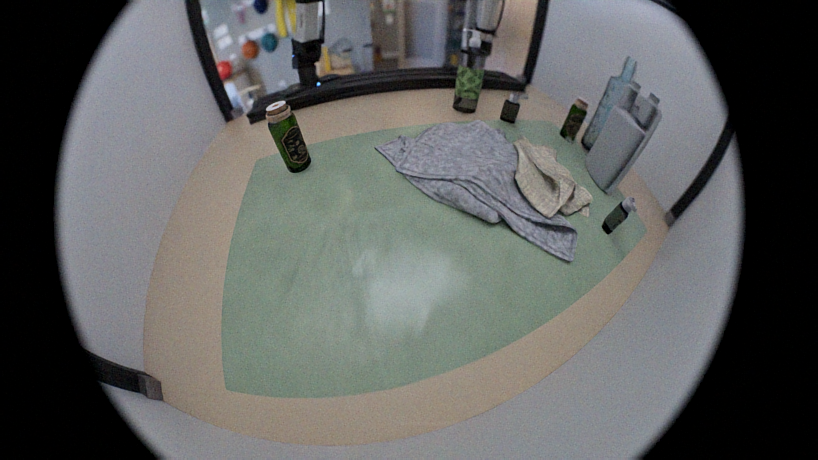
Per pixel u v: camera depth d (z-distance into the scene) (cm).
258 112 48.5
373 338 18.3
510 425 8.6
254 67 151.5
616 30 20.9
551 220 24.6
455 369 16.3
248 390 13.2
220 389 12.2
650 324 7.1
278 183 32.6
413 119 44.9
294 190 31.4
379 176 32.7
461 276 22.5
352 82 54.2
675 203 22.2
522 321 18.6
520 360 16.0
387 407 14.0
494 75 59.3
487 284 21.7
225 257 23.6
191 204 30.6
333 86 51.3
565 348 15.7
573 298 19.2
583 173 34.3
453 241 25.3
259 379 14.3
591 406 5.0
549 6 40.1
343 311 20.2
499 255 23.9
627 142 21.5
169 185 29.0
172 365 11.4
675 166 20.6
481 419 11.6
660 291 9.5
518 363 15.8
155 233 23.2
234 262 23.1
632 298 15.7
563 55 49.8
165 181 27.6
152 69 14.8
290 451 8.3
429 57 302.9
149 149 21.2
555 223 23.9
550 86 64.4
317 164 35.2
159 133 23.9
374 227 26.8
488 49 51.4
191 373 12.0
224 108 52.0
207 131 44.9
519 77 72.8
